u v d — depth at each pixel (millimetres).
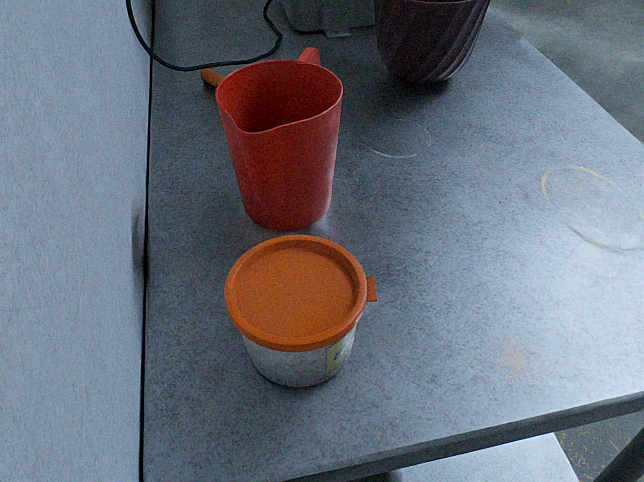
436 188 591
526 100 722
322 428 396
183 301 483
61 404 259
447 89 745
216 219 560
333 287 406
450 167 618
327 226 550
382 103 720
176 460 379
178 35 882
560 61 2235
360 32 880
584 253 518
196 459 380
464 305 476
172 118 700
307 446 386
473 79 765
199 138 666
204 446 387
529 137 660
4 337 212
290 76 534
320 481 388
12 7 275
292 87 541
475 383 420
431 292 487
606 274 499
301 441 389
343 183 600
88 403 299
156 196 588
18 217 244
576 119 688
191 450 385
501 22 905
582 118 690
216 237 541
